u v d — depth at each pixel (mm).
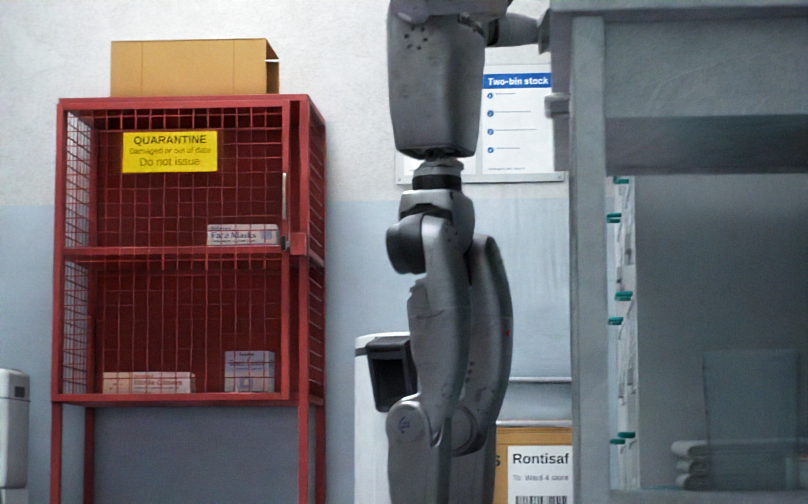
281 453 5585
